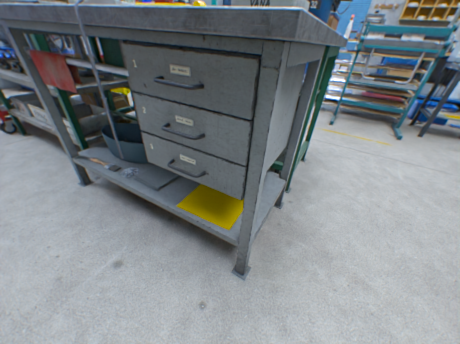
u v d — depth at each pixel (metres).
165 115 0.562
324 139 2.045
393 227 1.087
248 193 0.560
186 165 0.627
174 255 0.861
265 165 0.513
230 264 0.844
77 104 1.438
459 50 1.966
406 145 2.061
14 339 0.599
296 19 0.285
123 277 0.770
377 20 2.298
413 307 0.751
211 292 0.747
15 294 0.698
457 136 2.403
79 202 1.082
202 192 0.916
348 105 2.831
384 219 1.133
